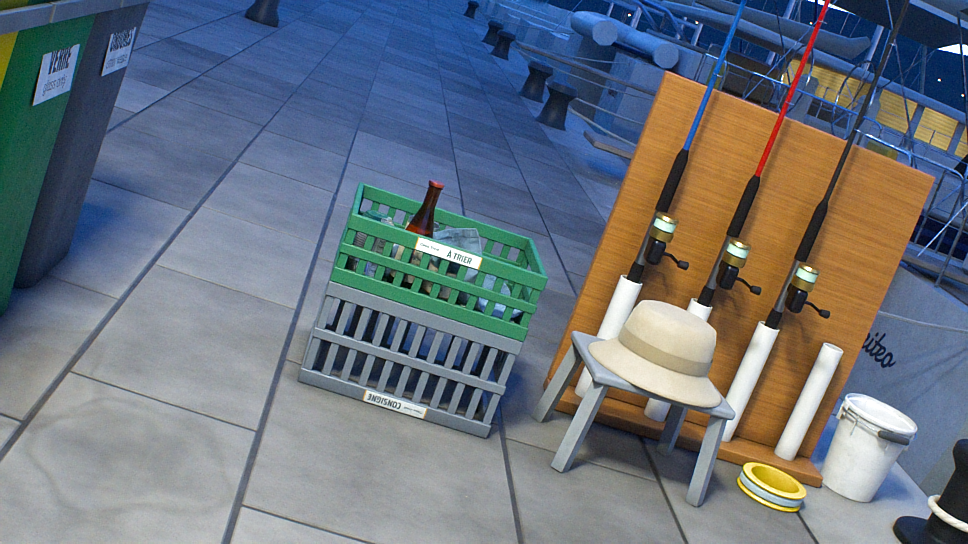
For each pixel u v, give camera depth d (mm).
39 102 1707
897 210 2567
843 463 2641
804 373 2674
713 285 2541
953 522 2417
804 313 2629
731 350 2646
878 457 2601
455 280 2153
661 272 2580
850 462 2628
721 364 2655
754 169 2521
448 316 2173
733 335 2635
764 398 2687
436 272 2152
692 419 2693
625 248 2559
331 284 2143
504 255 2446
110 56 2088
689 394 2200
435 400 2225
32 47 1596
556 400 2436
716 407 2234
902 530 2495
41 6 1479
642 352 2221
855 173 2535
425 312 2169
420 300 2161
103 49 2027
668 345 2202
